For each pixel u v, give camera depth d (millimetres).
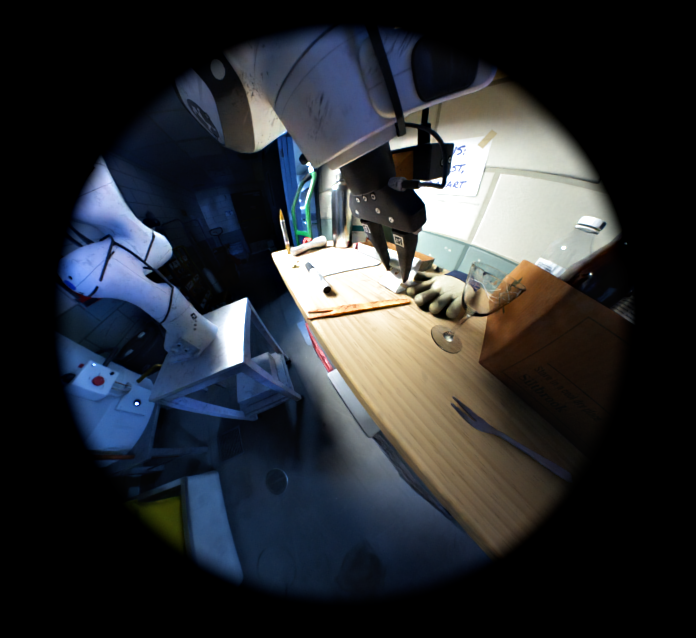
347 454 557
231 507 263
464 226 252
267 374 427
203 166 1095
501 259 208
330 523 285
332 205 355
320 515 312
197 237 1921
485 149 117
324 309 181
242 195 2672
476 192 184
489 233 207
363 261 331
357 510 333
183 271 1007
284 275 281
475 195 190
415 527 240
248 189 2629
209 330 331
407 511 305
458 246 292
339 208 351
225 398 728
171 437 413
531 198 103
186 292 1003
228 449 486
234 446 509
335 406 777
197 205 1978
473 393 90
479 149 125
